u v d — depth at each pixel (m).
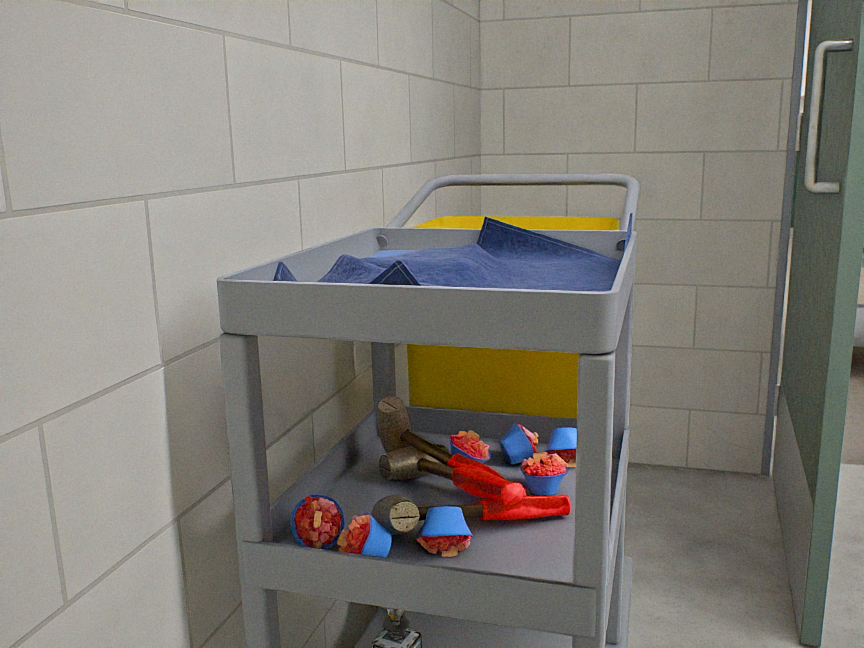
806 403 1.790
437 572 0.916
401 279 0.855
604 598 0.869
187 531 1.017
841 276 1.474
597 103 2.378
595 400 0.818
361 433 1.386
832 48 1.451
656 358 2.502
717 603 1.818
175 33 0.944
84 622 0.837
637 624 1.748
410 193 1.842
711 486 2.418
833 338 1.503
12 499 0.735
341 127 1.437
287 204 1.245
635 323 2.496
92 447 0.837
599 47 2.341
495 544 1.070
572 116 2.407
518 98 2.440
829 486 1.566
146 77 0.896
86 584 0.838
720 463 2.520
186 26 0.965
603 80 2.359
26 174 0.734
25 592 0.755
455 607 0.920
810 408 1.720
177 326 0.976
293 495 1.134
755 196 2.313
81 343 0.815
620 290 0.835
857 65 1.390
